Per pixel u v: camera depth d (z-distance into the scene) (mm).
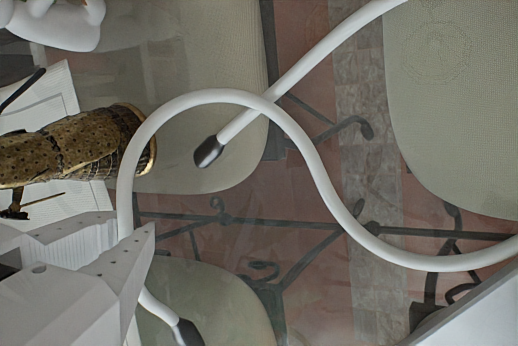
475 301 169
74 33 248
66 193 315
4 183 193
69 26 244
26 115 319
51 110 302
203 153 227
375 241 193
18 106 322
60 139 216
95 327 129
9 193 357
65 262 178
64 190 315
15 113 326
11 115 329
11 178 195
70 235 177
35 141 208
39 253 163
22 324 116
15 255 156
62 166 215
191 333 254
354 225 196
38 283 133
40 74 292
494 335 167
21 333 113
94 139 226
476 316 169
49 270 140
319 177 199
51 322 118
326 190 199
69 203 316
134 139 192
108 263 160
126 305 152
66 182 312
